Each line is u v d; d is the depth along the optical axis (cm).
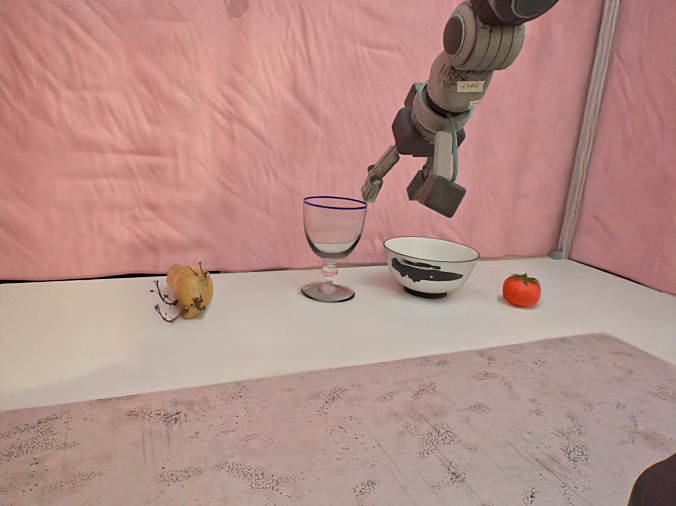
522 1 27.3
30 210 67.6
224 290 72.2
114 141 70.1
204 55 70.9
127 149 71.4
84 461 33.8
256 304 67.9
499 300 77.3
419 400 44.8
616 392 48.8
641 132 92.4
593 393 48.3
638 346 63.8
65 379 46.0
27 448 34.5
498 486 34.6
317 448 37.1
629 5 92.7
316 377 47.3
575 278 92.7
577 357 56.0
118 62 67.8
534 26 91.1
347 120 82.5
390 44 81.5
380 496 32.8
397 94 84.3
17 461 33.2
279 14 73.5
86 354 50.9
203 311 64.2
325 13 75.3
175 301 61.7
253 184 78.2
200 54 70.6
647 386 50.5
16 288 66.6
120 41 67.3
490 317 70.0
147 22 67.7
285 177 80.8
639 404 46.8
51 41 63.2
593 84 98.0
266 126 76.9
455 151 34.0
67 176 68.1
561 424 42.6
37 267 69.7
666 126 88.0
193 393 43.0
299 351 55.4
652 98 90.2
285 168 80.4
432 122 37.5
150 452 35.2
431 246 83.7
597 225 101.6
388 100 84.0
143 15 67.4
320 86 78.0
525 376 50.7
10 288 66.5
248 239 80.2
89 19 64.4
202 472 33.7
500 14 28.6
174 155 72.9
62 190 68.3
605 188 99.6
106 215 72.0
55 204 68.4
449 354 54.3
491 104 93.2
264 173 78.8
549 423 42.7
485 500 33.2
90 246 71.8
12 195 66.8
